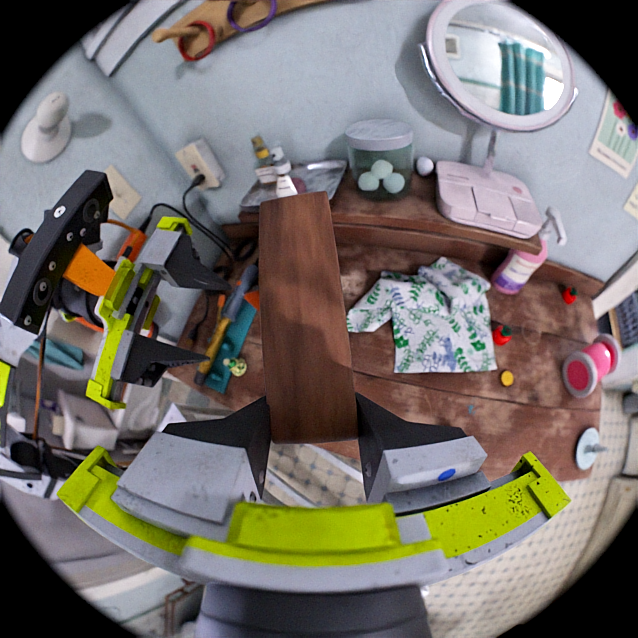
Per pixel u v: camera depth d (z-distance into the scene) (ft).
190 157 1.084
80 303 0.389
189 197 1.567
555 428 0.760
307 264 0.380
